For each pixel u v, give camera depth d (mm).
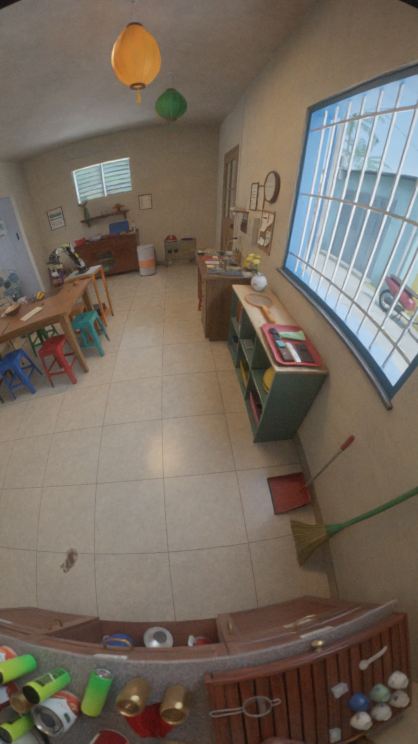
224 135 1294
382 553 796
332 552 1238
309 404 1387
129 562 1306
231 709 314
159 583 1254
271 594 1229
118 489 1538
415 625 507
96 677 349
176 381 2028
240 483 1583
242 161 1232
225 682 362
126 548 1348
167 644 975
